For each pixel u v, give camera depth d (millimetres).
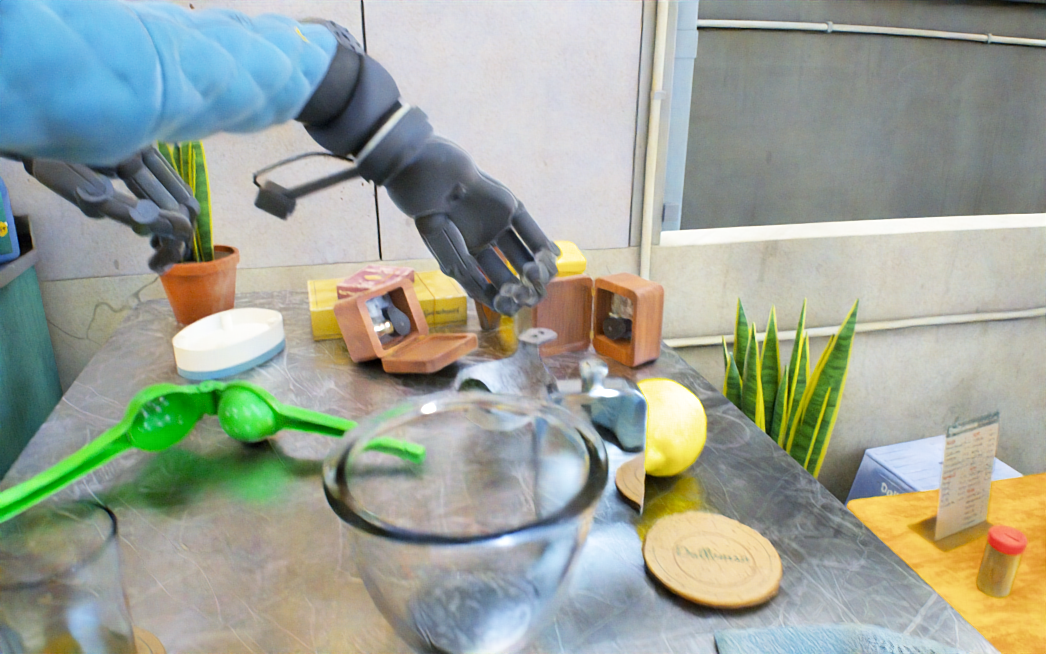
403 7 1066
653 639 426
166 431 634
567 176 1207
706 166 2225
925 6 2205
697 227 2288
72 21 269
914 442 1447
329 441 638
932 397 1550
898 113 2309
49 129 279
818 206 2358
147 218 478
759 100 2191
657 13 1142
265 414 611
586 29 1134
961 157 2417
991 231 1439
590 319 823
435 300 887
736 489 571
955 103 2343
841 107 2258
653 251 1289
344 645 420
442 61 1103
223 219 1111
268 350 804
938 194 2445
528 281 557
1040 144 2474
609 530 521
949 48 2271
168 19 324
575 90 1162
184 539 510
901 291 1437
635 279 794
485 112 1142
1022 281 1501
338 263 1173
